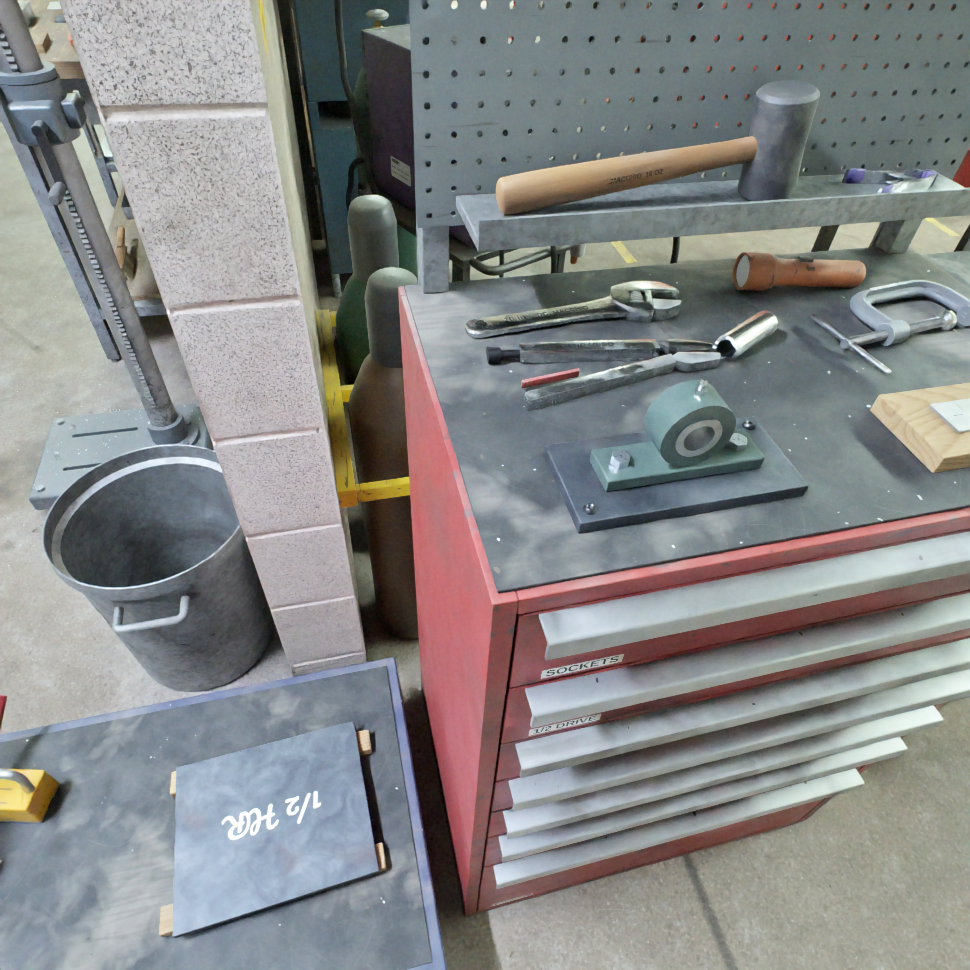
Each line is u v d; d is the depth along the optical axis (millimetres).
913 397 619
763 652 608
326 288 2655
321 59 2031
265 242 717
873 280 817
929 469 578
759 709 694
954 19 665
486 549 493
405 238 2087
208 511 1474
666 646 582
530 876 966
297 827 1076
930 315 764
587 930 1172
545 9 571
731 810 1042
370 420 1088
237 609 1328
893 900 1228
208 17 569
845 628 631
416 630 1528
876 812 1336
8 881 1031
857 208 679
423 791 1324
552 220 606
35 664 1474
